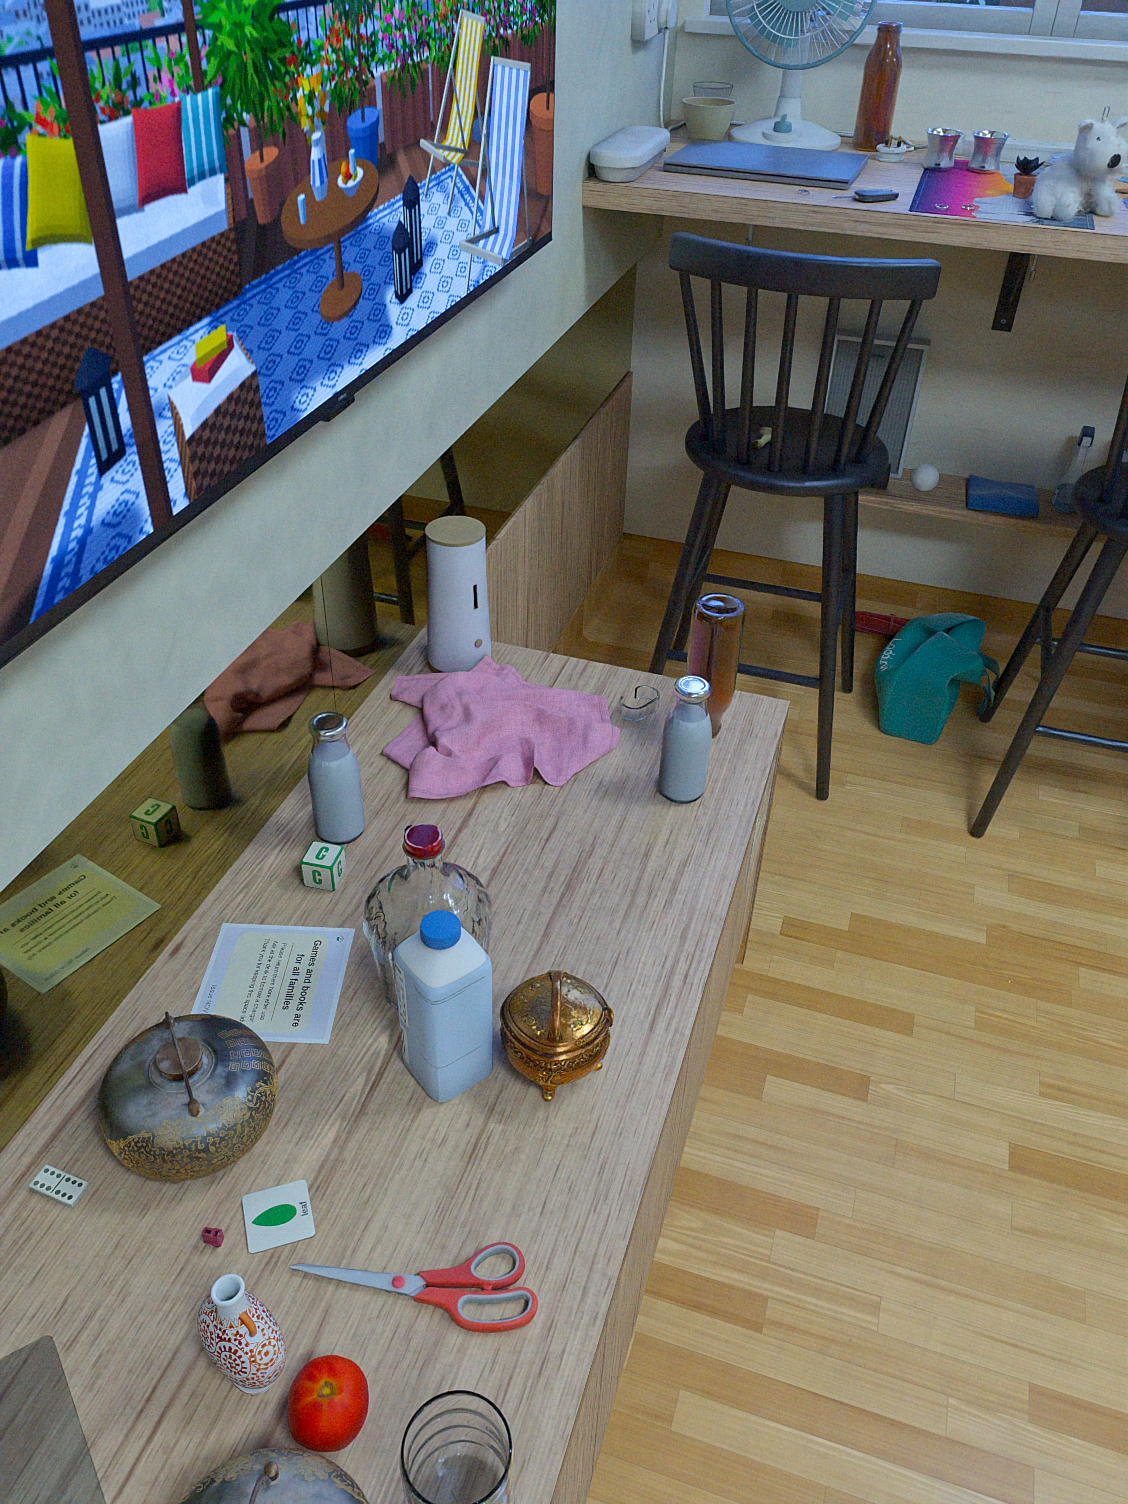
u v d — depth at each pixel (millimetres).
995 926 2085
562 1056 1097
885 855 2226
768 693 2646
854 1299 1541
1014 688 2684
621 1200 1064
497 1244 1017
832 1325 1513
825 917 2093
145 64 797
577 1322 976
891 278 1760
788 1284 1555
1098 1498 1360
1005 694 2510
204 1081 1051
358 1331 966
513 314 1771
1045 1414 1433
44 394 771
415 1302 986
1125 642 2747
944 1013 1926
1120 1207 1655
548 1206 1058
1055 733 2136
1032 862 2220
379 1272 1006
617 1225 1045
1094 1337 1509
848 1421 1421
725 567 2967
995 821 2312
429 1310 981
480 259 1433
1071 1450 1401
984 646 2824
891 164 2111
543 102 1525
